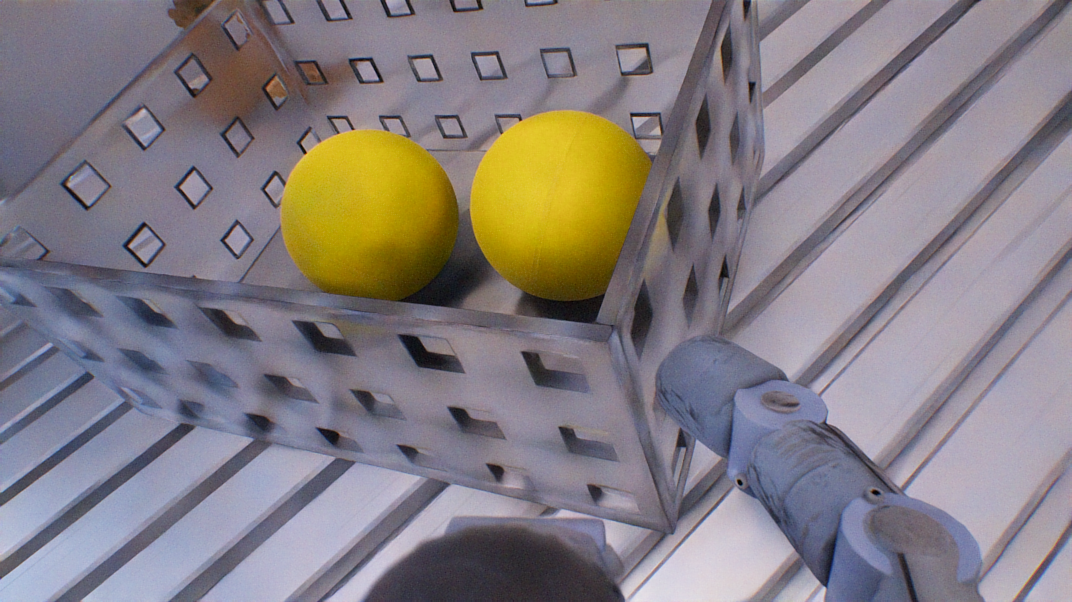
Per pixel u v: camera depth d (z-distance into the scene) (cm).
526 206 22.5
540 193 22.4
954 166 27.0
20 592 26.0
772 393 13.4
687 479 22.0
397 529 24.9
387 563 22.9
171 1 46.2
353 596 22.5
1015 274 23.5
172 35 47.1
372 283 25.9
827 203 27.5
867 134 29.2
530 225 22.6
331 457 26.2
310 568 23.5
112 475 28.6
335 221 24.7
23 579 26.4
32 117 44.4
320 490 26.5
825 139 31.4
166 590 24.5
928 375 22.1
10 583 26.4
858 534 10.2
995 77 31.0
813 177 28.5
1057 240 23.9
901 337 23.1
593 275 23.5
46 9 42.5
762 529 20.5
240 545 25.3
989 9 32.1
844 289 24.8
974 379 22.9
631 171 23.0
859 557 9.9
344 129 40.2
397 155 25.6
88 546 26.5
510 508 23.0
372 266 25.4
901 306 24.0
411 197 25.3
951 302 23.5
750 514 20.9
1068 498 20.1
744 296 25.9
